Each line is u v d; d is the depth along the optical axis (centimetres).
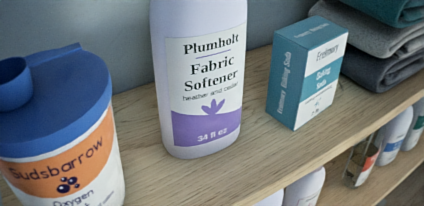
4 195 34.0
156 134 42.2
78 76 27.1
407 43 45.4
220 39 30.7
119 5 41.6
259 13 54.6
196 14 28.3
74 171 25.0
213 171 37.6
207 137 37.3
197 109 34.5
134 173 37.4
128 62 47.0
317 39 36.8
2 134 21.7
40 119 23.0
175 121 35.2
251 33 56.1
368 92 48.6
